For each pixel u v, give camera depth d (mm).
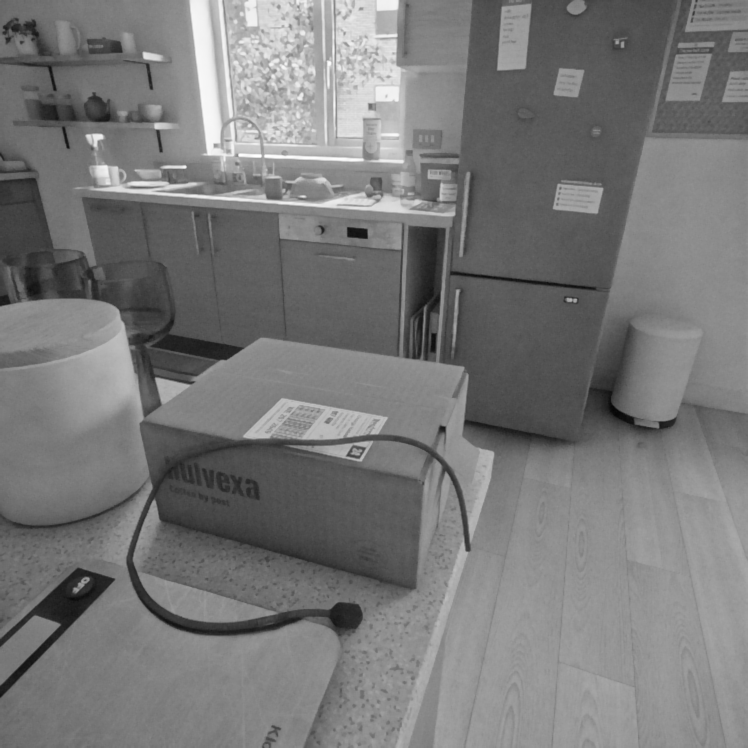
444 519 461
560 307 1953
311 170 2789
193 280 2679
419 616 370
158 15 2771
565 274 1899
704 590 1528
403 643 350
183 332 2853
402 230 2172
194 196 2449
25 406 394
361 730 299
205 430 395
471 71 1745
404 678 328
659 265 2382
